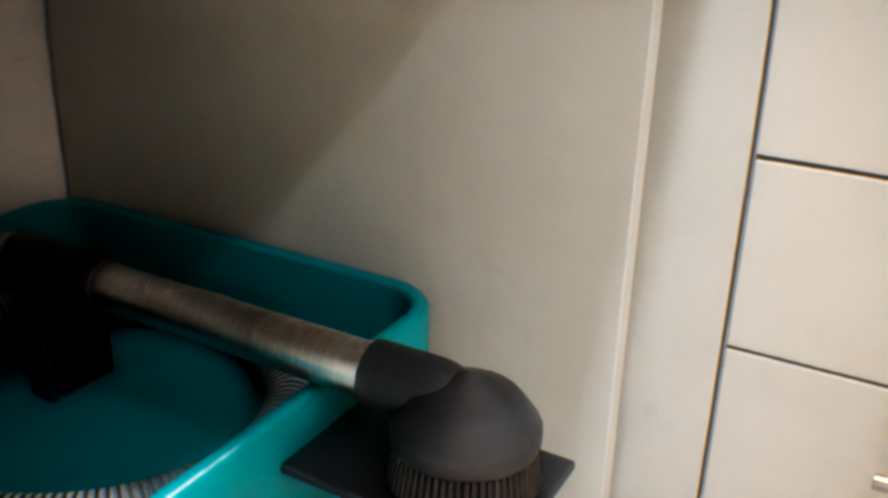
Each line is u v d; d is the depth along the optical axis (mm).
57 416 614
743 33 575
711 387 667
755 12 567
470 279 673
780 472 660
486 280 666
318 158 712
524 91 601
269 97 717
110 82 808
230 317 530
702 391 672
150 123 798
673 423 693
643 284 668
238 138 749
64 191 894
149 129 802
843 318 600
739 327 641
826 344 612
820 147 573
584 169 596
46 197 877
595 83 573
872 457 619
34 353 619
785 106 576
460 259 672
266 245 713
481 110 622
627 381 702
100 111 828
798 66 564
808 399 631
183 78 760
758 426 657
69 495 477
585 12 562
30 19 818
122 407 627
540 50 585
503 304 665
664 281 659
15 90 821
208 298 546
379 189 690
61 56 832
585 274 621
